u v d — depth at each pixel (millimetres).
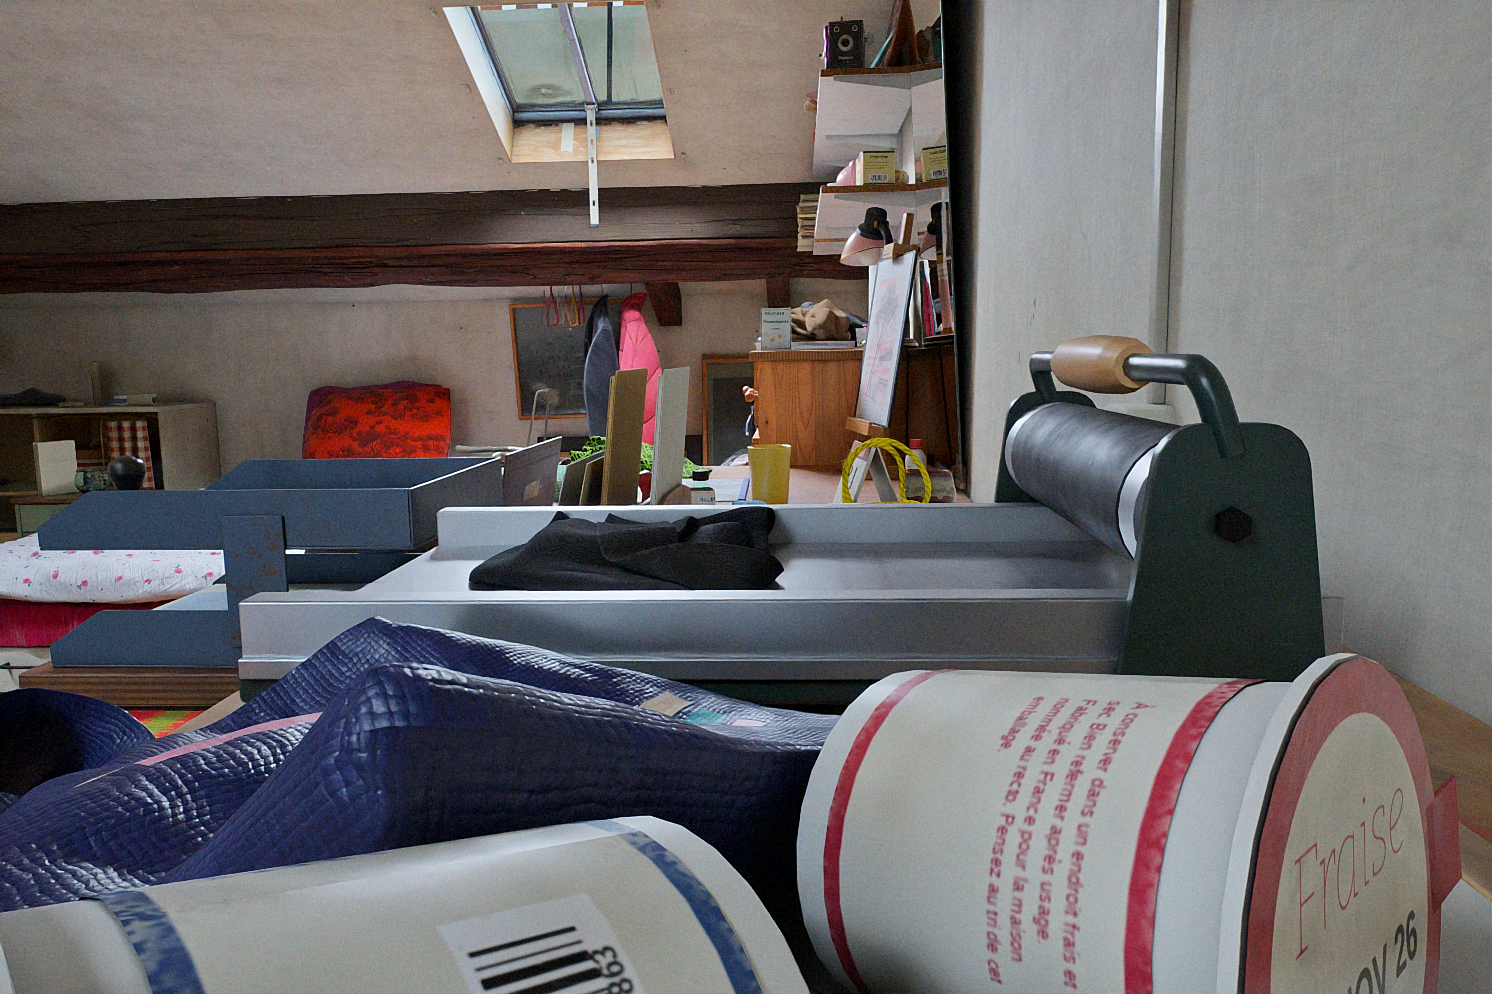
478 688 140
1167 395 909
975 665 485
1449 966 188
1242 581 460
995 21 1679
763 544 721
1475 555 496
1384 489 573
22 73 3478
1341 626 478
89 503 932
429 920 95
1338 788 129
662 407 1093
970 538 762
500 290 4873
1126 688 148
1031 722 148
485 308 4963
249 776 236
